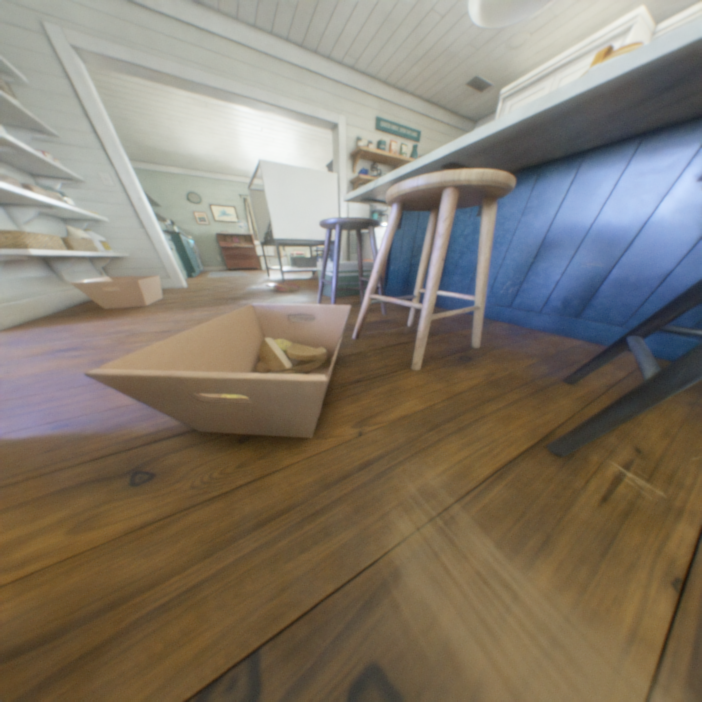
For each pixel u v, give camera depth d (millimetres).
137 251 2171
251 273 4704
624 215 722
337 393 555
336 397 539
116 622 207
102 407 506
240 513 295
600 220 770
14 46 1399
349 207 2867
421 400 527
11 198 1190
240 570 242
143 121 2989
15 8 1342
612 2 1604
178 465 364
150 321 1186
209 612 213
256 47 1827
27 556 254
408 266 1639
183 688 176
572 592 225
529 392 557
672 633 201
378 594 224
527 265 994
